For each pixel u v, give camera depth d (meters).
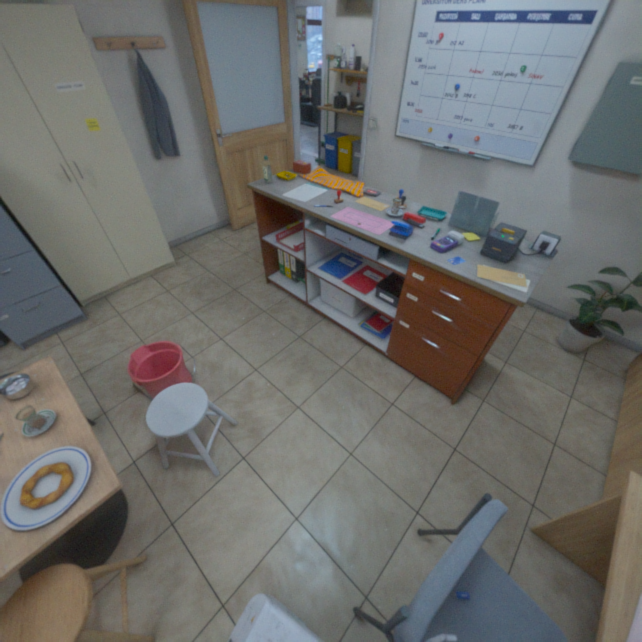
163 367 2.078
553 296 2.543
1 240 1.858
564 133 1.967
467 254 1.549
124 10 2.165
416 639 0.651
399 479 1.644
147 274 2.940
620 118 1.692
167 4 2.323
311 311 2.614
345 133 5.103
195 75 2.705
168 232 3.239
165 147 2.727
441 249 1.539
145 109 2.505
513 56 1.930
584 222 2.141
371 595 1.300
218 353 2.265
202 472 1.657
